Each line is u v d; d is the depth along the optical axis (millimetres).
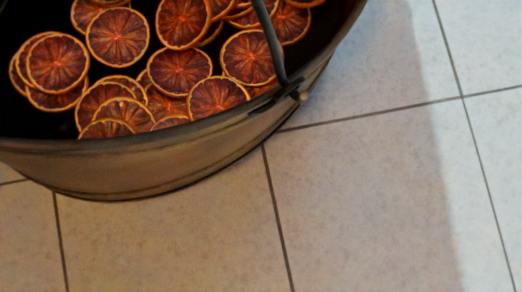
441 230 791
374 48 847
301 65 792
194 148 599
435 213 796
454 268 780
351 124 822
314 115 825
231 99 767
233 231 790
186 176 703
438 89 834
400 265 781
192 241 787
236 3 780
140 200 750
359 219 794
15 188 802
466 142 817
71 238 787
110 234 789
